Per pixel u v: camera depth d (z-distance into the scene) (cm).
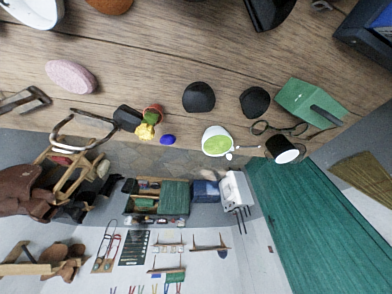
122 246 173.2
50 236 132.6
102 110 30.2
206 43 20.7
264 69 24.4
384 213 58.3
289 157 36.7
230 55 22.3
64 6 15.4
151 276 149.8
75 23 17.1
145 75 24.4
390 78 25.8
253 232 165.1
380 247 58.1
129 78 24.6
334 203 81.1
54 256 120.5
